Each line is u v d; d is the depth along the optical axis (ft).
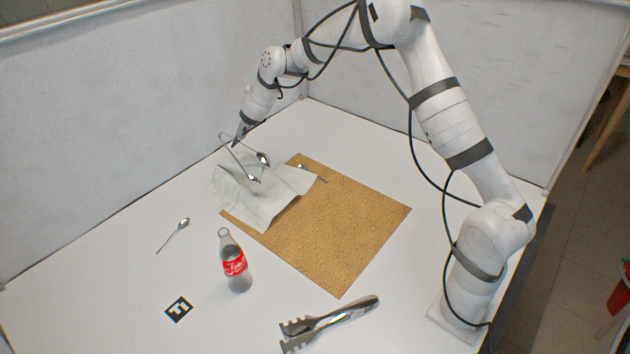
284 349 2.449
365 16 1.948
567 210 6.518
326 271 2.905
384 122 4.470
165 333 2.570
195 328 2.592
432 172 3.798
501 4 2.901
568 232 6.134
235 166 3.759
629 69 5.853
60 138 2.853
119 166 3.373
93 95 2.934
